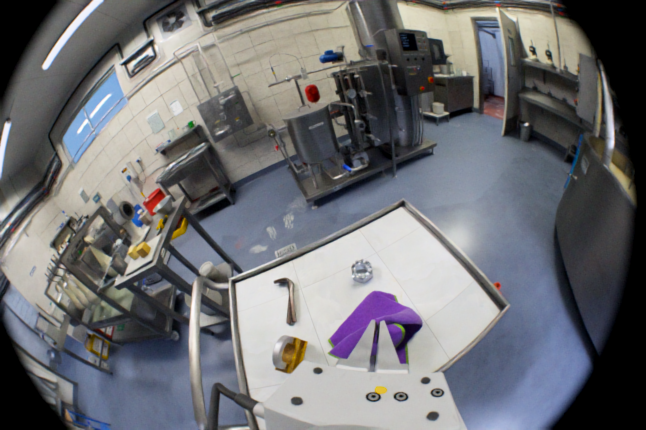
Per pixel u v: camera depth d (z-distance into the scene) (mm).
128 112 1596
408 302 313
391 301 316
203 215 2625
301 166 2468
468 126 2319
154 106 1750
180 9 1052
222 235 2066
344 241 488
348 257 447
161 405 576
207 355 982
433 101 2797
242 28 1577
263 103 2307
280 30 1737
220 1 1155
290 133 1556
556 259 498
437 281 318
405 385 62
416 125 1803
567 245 369
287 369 237
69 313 533
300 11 1607
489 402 251
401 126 1896
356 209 1719
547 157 1105
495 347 479
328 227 1659
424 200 1515
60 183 1311
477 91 2367
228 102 2001
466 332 214
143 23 891
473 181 1444
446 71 2288
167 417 495
